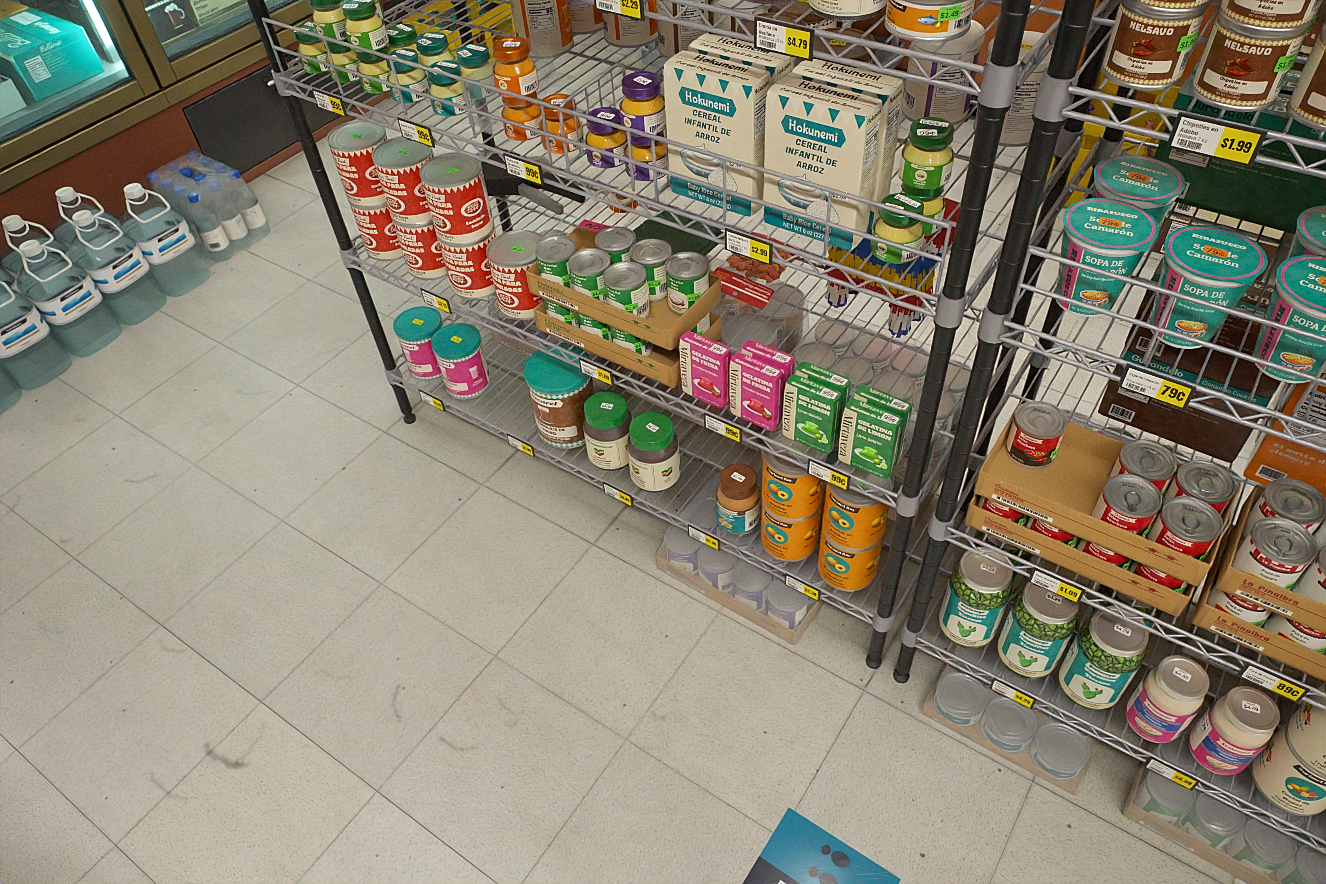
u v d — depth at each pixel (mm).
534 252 1590
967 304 1097
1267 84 774
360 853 1518
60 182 2483
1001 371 1535
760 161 1156
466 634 1787
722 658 1723
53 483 2113
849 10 935
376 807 1568
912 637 1552
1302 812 1309
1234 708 1284
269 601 1863
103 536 2000
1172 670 1327
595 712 1664
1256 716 1274
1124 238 961
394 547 1938
